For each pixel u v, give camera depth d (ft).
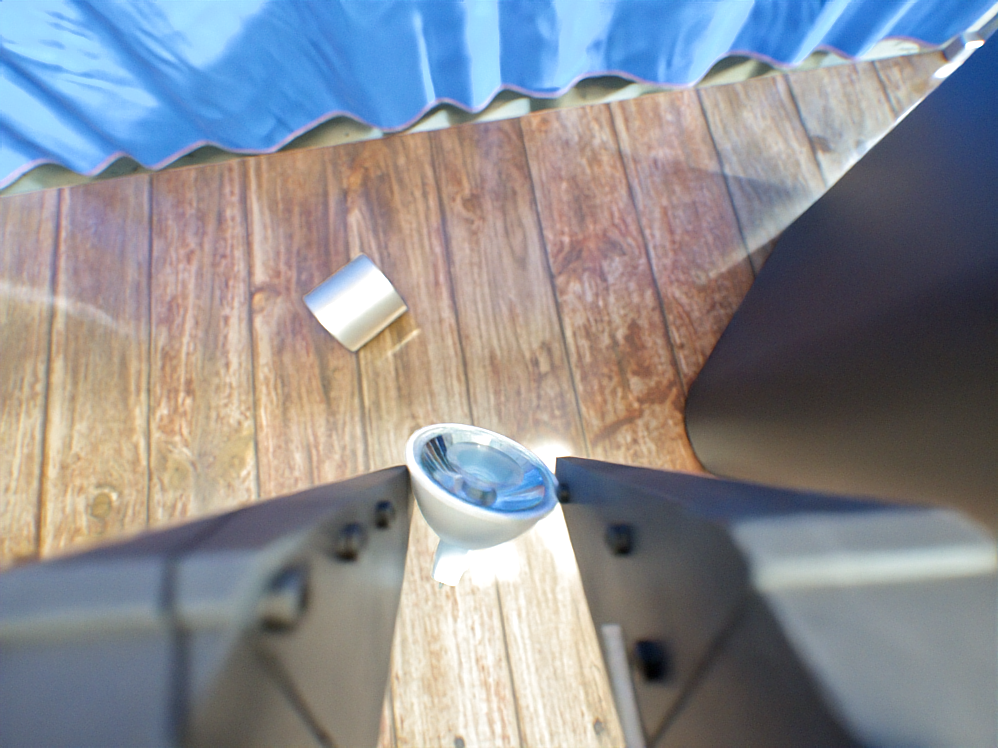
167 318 1.226
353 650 0.202
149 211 1.300
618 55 1.303
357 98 1.244
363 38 1.045
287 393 1.172
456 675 1.018
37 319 1.233
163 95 1.165
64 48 0.990
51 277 1.261
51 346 1.215
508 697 1.006
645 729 0.208
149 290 1.245
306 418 1.156
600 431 1.132
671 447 1.120
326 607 0.170
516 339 1.191
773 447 0.722
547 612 1.043
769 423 0.714
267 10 1.024
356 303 1.025
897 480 0.502
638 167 1.297
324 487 0.263
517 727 0.993
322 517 0.169
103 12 0.917
